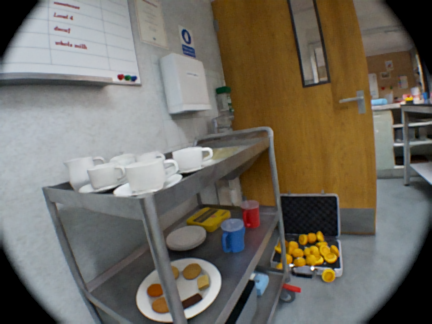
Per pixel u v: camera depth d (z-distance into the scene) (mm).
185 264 661
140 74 939
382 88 5607
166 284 301
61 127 631
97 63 740
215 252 731
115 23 813
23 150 529
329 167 1409
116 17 817
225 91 1496
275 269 1000
